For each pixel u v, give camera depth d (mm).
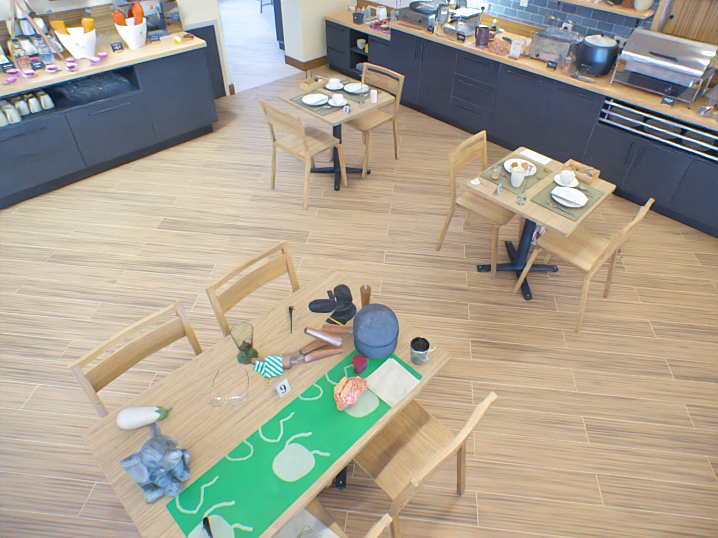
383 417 1775
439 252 3639
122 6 4275
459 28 4939
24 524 2128
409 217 3965
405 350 2013
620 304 3287
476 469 2382
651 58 3686
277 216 3912
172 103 4467
